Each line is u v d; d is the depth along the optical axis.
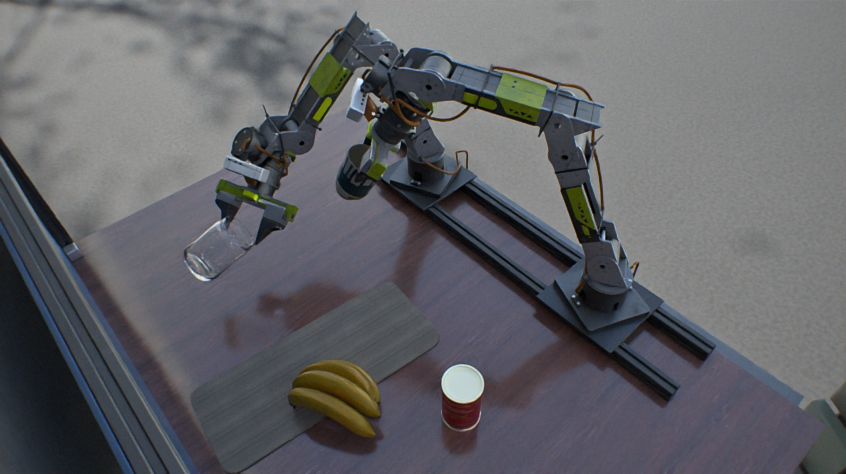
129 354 1.162
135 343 1.180
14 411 0.515
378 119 0.983
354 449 1.014
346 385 1.000
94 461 0.678
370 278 1.280
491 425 1.037
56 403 0.676
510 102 0.868
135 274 1.308
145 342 1.181
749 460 0.980
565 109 0.876
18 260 0.567
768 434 1.010
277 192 1.486
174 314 1.228
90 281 1.298
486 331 1.175
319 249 1.344
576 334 1.164
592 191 1.015
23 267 0.560
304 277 1.287
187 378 1.121
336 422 1.049
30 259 0.567
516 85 0.893
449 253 1.324
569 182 0.951
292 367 1.126
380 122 0.978
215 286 1.277
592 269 1.076
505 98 0.867
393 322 1.192
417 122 0.982
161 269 1.316
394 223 1.396
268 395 1.086
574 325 1.136
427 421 1.046
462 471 0.982
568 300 1.161
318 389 1.014
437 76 0.874
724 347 1.136
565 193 0.966
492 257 1.272
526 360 1.126
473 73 0.904
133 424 0.452
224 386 1.102
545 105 0.875
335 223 1.402
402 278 1.277
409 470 0.986
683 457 0.987
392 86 0.907
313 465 0.996
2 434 0.454
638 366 1.076
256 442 1.024
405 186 1.422
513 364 1.121
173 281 1.291
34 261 0.565
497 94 0.871
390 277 1.280
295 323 1.202
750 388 1.071
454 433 1.028
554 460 0.990
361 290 1.257
